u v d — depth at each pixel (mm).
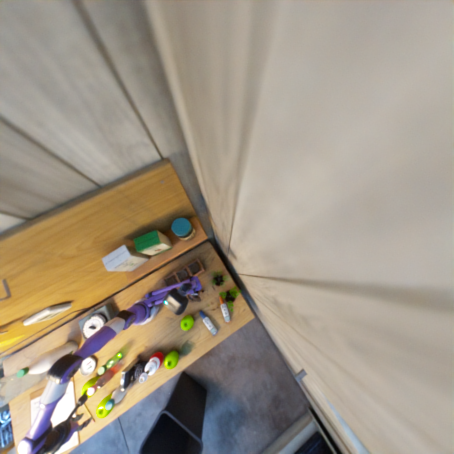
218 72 101
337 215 77
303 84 59
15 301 419
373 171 54
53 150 203
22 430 726
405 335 79
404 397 107
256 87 80
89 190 279
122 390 680
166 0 111
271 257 204
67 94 169
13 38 128
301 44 53
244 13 65
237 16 69
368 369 131
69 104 176
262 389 1478
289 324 336
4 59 133
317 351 247
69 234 320
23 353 816
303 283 160
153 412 1417
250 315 884
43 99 163
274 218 139
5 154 182
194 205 544
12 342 665
